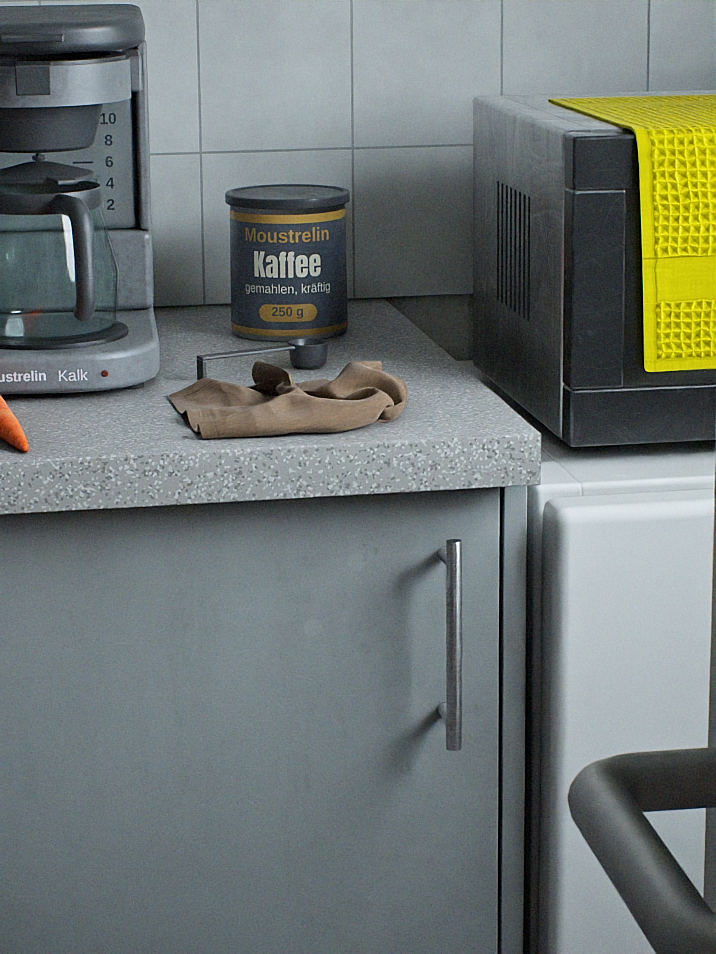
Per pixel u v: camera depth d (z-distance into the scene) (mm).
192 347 2196
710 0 2423
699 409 2008
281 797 1920
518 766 1950
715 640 813
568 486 1941
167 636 1872
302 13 2353
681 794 749
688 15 2423
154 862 1913
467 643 1918
